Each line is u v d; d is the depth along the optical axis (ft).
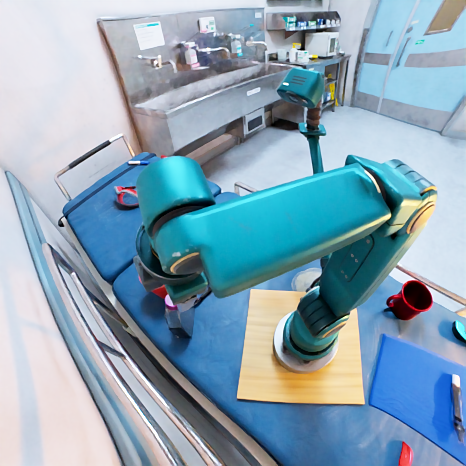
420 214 0.534
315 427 1.269
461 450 1.158
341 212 0.441
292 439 1.237
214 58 5.875
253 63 7.086
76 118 4.232
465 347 1.470
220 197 2.925
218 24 5.299
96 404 1.130
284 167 7.639
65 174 4.630
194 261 0.411
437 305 1.720
